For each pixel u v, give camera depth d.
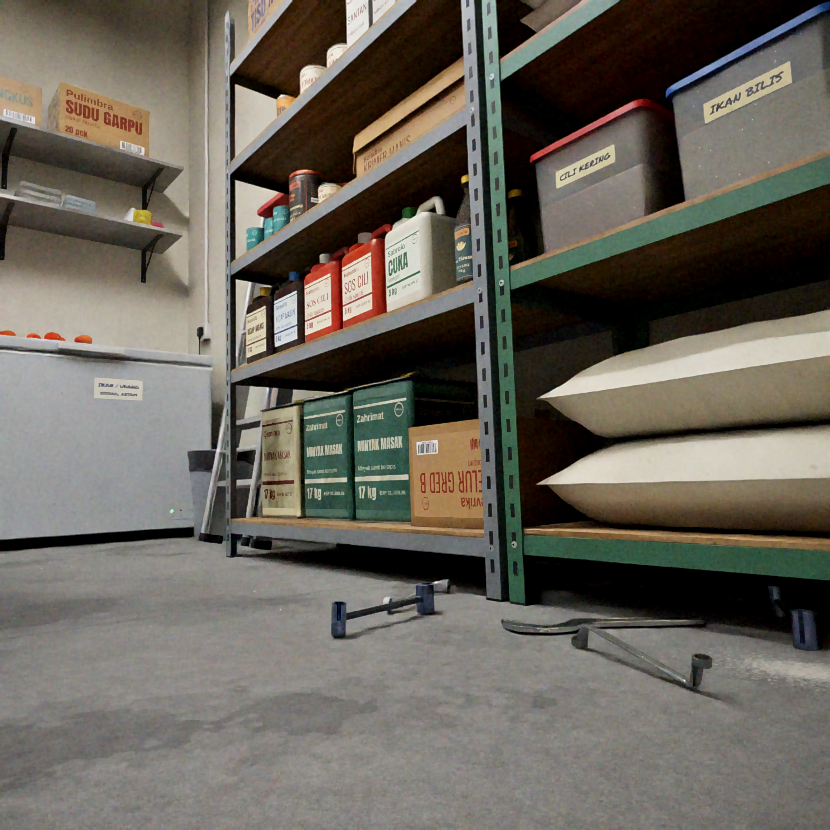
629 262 1.152
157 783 0.485
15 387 2.628
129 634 0.995
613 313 1.429
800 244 1.088
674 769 0.480
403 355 1.924
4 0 3.306
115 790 0.475
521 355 1.760
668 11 1.098
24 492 2.611
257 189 3.092
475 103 1.265
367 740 0.553
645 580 1.348
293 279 1.991
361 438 1.673
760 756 0.497
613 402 1.055
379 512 1.606
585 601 1.141
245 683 0.726
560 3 1.177
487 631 0.938
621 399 1.043
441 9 1.507
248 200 3.166
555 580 1.387
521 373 1.757
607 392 1.056
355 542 1.527
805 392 0.838
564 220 1.149
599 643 0.850
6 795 0.473
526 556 1.714
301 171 1.896
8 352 2.625
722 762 0.489
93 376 2.816
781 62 0.940
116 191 3.559
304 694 0.681
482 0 1.262
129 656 0.862
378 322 1.492
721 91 1.007
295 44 2.130
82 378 2.788
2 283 3.174
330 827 0.414
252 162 2.187
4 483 2.571
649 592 1.209
